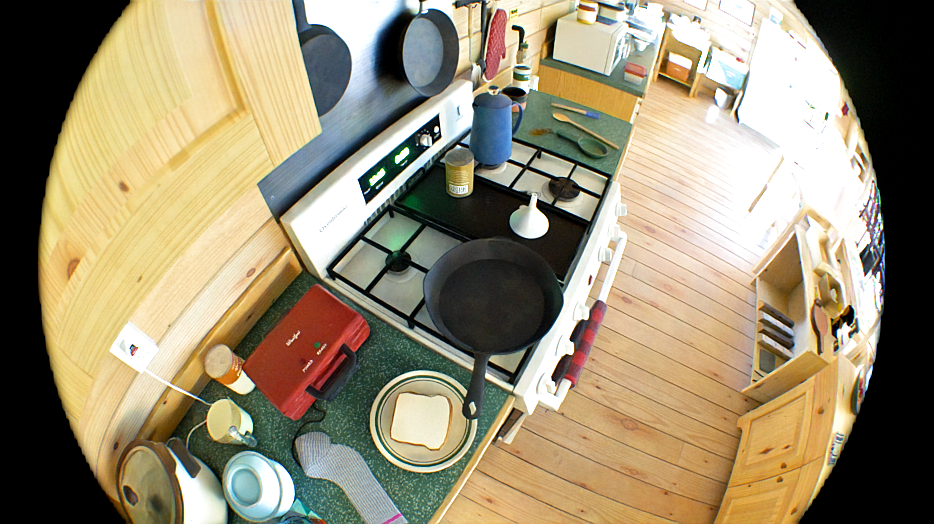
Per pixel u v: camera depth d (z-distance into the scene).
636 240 2.075
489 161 1.005
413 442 0.567
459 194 0.928
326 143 0.739
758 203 2.368
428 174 0.997
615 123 1.263
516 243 0.772
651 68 1.756
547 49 1.661
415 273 0.842
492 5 1.033
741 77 2.936
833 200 1.677
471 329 0.698
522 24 1.306
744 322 1.687
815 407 0.721
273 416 0.612
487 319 0.712
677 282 1.879
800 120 4.137
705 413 1.391
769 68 2.398
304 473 0.547
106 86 0.109
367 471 0.556
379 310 0.779
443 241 0.902
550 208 0.901
